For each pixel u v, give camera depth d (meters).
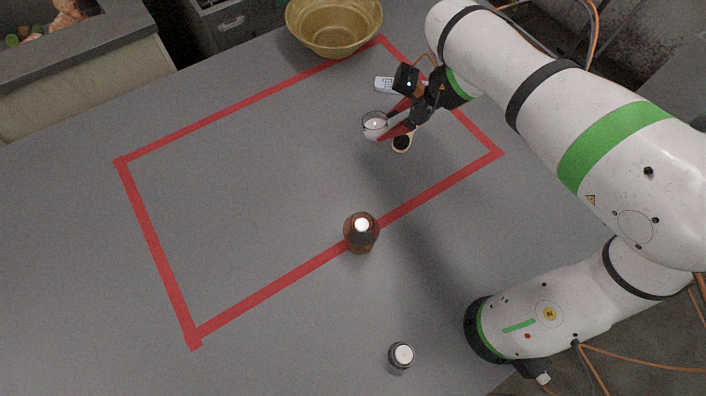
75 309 0.896
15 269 0.942
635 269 0.600
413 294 0.910
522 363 0.777
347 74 1.244
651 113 0.376
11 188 1.049
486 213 1.009
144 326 0.877
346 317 0.885
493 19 0.557
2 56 1.204
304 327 0.875
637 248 0.367
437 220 1.000
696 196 0.322
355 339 0.863
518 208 1.015
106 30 1.259
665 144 0.350
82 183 1.055
